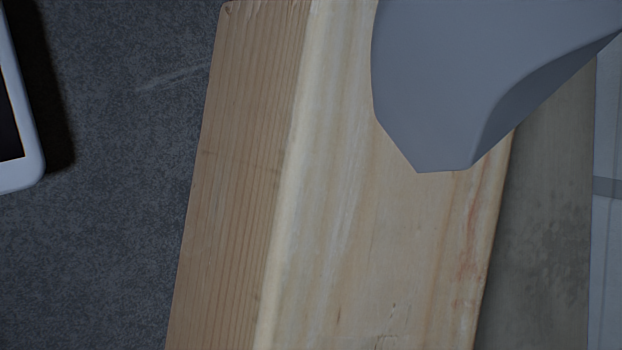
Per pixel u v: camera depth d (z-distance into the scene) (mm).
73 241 267
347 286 223
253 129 235
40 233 261
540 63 61
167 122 279
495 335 393
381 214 226
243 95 247
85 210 268
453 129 86
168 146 281
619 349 421
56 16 253
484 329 388
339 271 221
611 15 52
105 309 277
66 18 255
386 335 233
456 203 239
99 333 278
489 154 243
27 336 264
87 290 273
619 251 412
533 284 403
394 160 225
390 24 81
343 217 219
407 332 237
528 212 392
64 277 268
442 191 235
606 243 419
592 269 430
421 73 83
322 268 218
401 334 236
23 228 258
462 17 66
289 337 216
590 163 412
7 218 254
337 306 223
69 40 256
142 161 276
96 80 263
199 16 279
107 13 262
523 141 382
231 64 260
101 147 268
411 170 229
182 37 277
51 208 262
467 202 241
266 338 213
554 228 405
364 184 221
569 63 89
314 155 212
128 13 265
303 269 215
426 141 99
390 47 86
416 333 238
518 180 384
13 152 234
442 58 75
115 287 278
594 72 402
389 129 112
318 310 219
